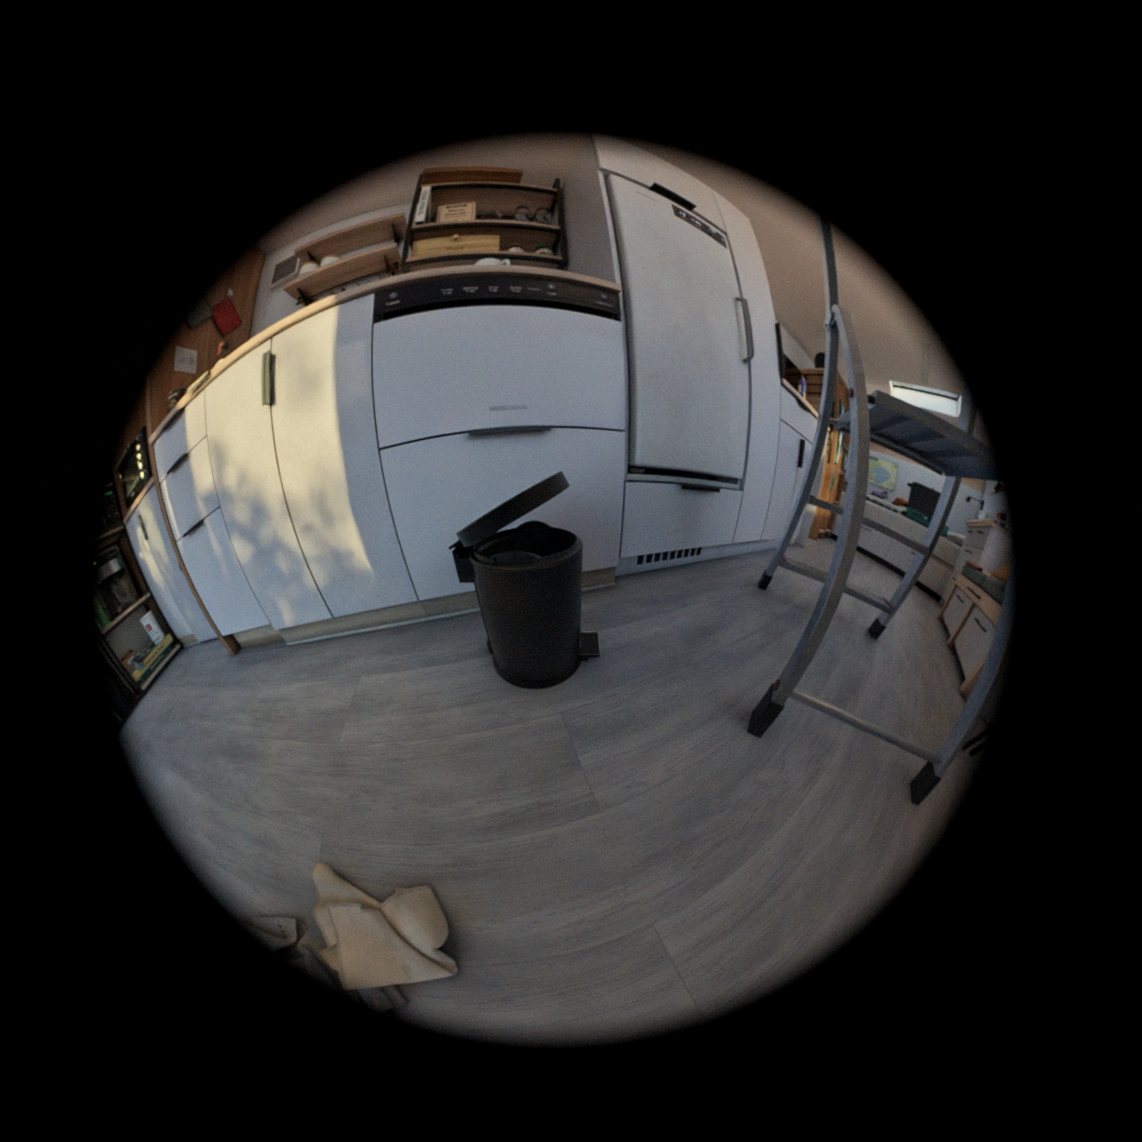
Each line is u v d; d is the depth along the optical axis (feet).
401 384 1.046
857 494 0.510
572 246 0.940
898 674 0.703
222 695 0.776
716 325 1.155
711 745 0.960
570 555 1.084
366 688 1.329
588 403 1.492
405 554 1.673
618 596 2.318
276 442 0.813
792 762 0.703
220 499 0.680
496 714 1.250
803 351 2.630
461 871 0.499
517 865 0.554
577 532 2.037
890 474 2.893
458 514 1.665
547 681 1.407
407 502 1.491
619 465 1.825
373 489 1.351
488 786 0.879
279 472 0.946
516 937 0.256
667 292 0.939
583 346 1.225
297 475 1.032
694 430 1.781
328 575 1.496
